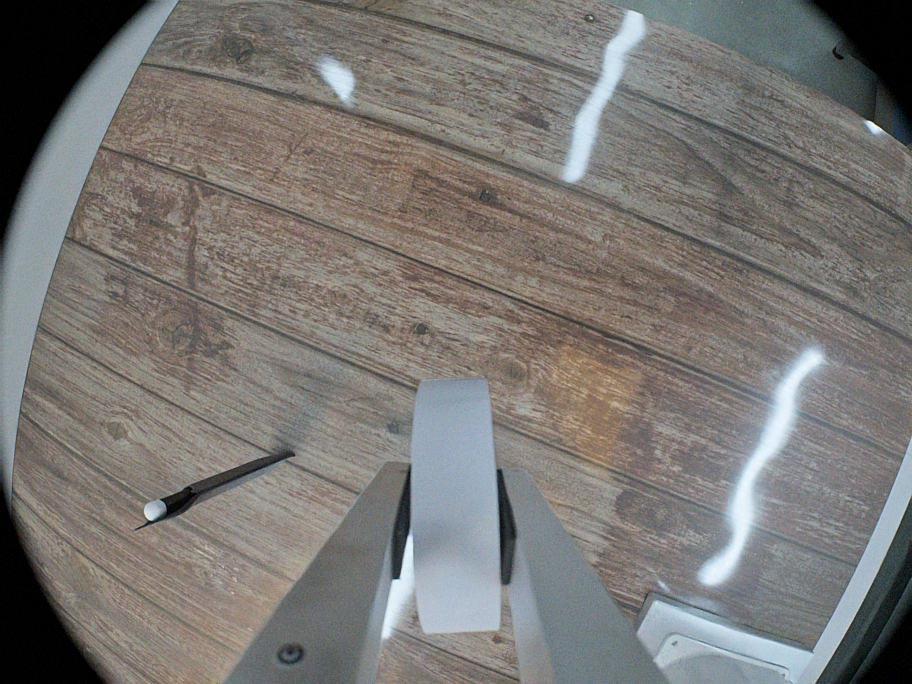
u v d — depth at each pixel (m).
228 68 0.386
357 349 0.375
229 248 0.385
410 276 0.371
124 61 0.374
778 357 0.347
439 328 0.370
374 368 0.374
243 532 0.385
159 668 0.396
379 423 0.374
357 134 0.375
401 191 0.372
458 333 0.368
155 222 0.392
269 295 0.382
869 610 1.146
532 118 0.363
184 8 0.391
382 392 0.374
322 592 0.066
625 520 0.358
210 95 0.387
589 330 0.360
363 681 0.057
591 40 0.358
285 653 0.052
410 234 0.371
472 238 0.367
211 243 0.386
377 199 0.373
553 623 0.064
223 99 0.386
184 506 0.245
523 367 0.364
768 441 0.348
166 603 0.393
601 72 0.357
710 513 0.352
